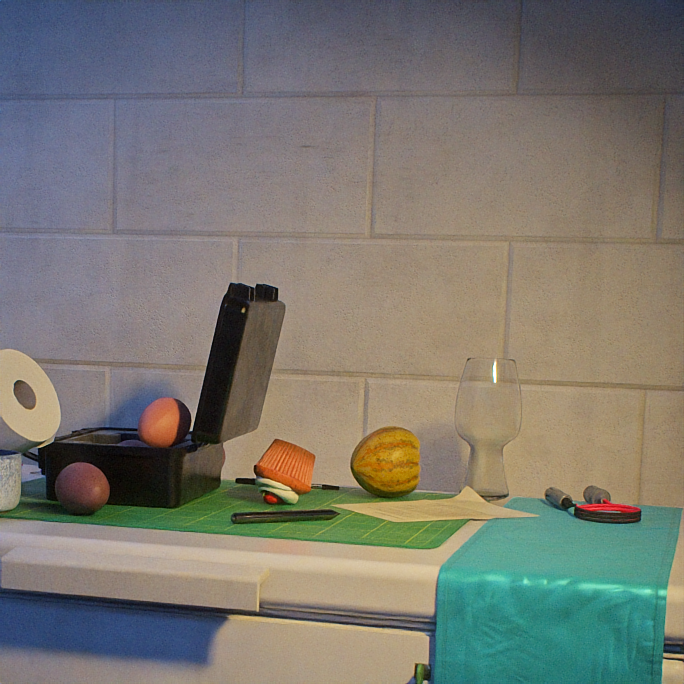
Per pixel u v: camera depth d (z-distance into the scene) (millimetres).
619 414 2206
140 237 2383
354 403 2317
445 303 2257
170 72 2331
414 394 2288
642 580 1498
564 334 2213
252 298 1868
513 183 2206
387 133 2249
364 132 2259
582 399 2218
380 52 2236
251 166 2314
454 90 2214
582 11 2148
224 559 1605
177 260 2368
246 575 1566
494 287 2233
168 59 2330
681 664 1493
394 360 2290
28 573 1629
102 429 2102
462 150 2221
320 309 2313
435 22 2208
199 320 2370
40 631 1681
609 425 2212
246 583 1559
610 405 2208
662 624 1479
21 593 1701
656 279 2167
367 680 1581
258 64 2290
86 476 1776
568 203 2188
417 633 1566
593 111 2162
